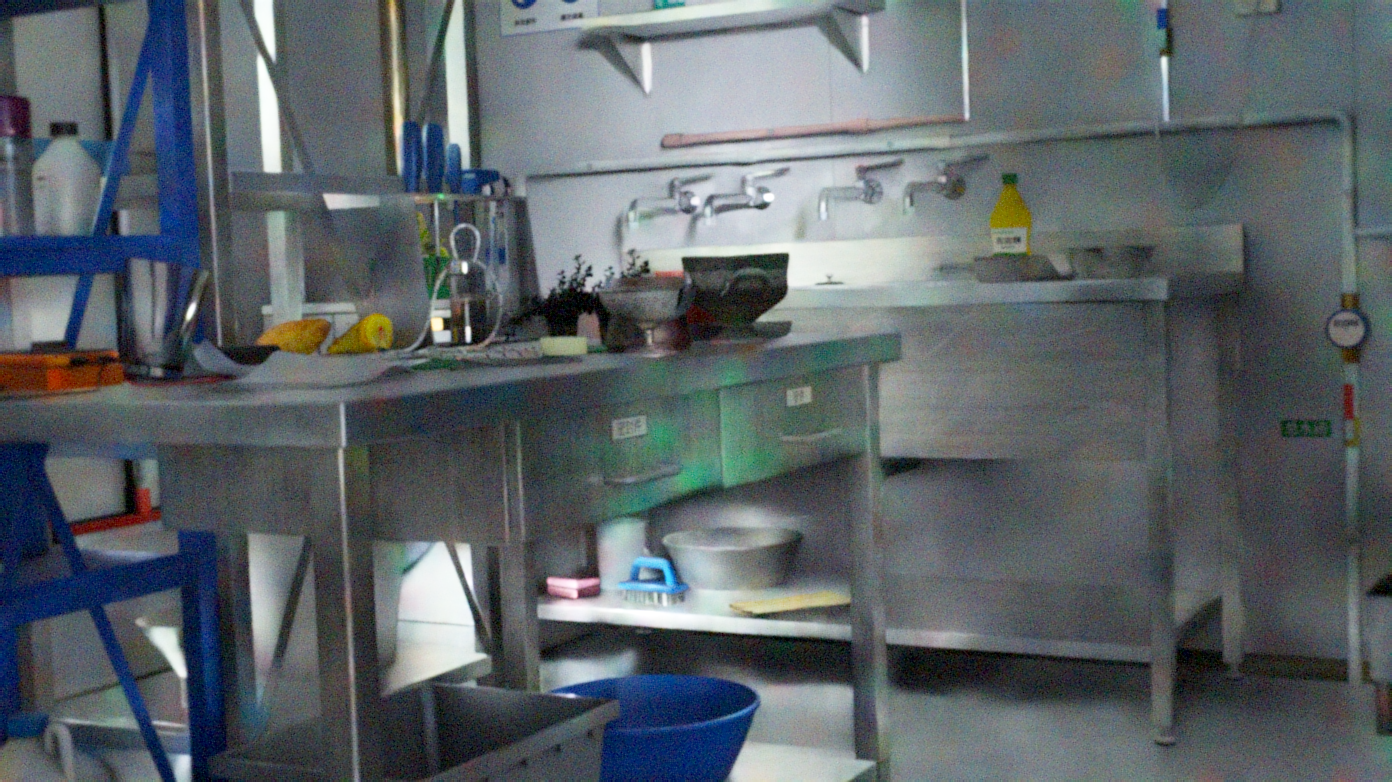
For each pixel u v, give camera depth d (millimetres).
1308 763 3162
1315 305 3745
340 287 4654
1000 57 4029
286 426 1532
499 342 2603
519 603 2822
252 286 4372
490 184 2664
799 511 4357
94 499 3930
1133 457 3296
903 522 4228
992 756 3282
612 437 1928
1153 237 3840
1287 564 3812
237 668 2387
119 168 2213
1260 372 3809
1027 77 4003
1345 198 3632
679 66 4422
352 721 1556
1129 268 3575
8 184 2309
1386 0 3634
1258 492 3830
